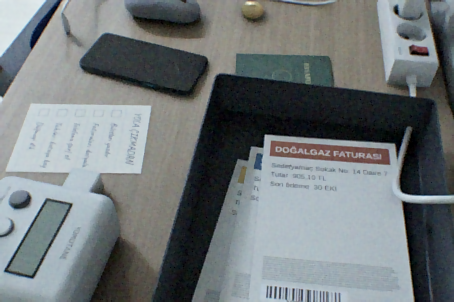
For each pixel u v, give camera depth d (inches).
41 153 22.46
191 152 22.68
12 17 76.91
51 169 21.89
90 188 20.08
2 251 16.52
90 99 24.74
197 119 24.00
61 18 28.92
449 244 17.72
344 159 22.09
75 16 29.07
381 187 21.08
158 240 19.77
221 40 27.89
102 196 18.11
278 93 23.15
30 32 44.72
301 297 18.03
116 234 18.98
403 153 22.31
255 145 22.86
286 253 19.18
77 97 24.81
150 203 20.88
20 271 16.07
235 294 18.16
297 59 26.73
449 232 17.90
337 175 21.54
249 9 29.00
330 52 27.40
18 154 22.39
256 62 26.51
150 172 21.92
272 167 21.86
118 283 18.59
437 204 19.48
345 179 21.39
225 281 18.47
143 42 27.13
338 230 19.79
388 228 19.80
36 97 24.76
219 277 18.62
